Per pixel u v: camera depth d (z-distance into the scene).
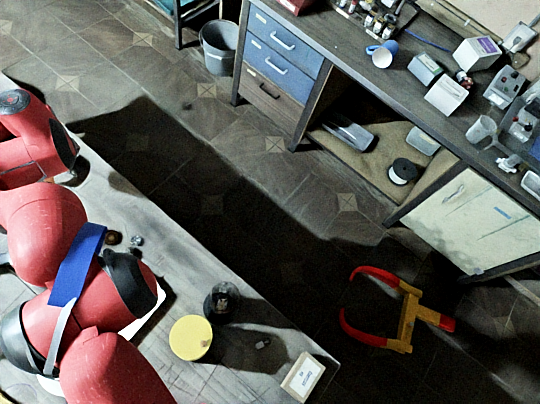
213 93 2.306
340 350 1.804
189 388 0.936
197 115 2.210
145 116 2.130
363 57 1.553
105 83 2.167
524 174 1.463
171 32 2.448
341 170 2.265
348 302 1.917
